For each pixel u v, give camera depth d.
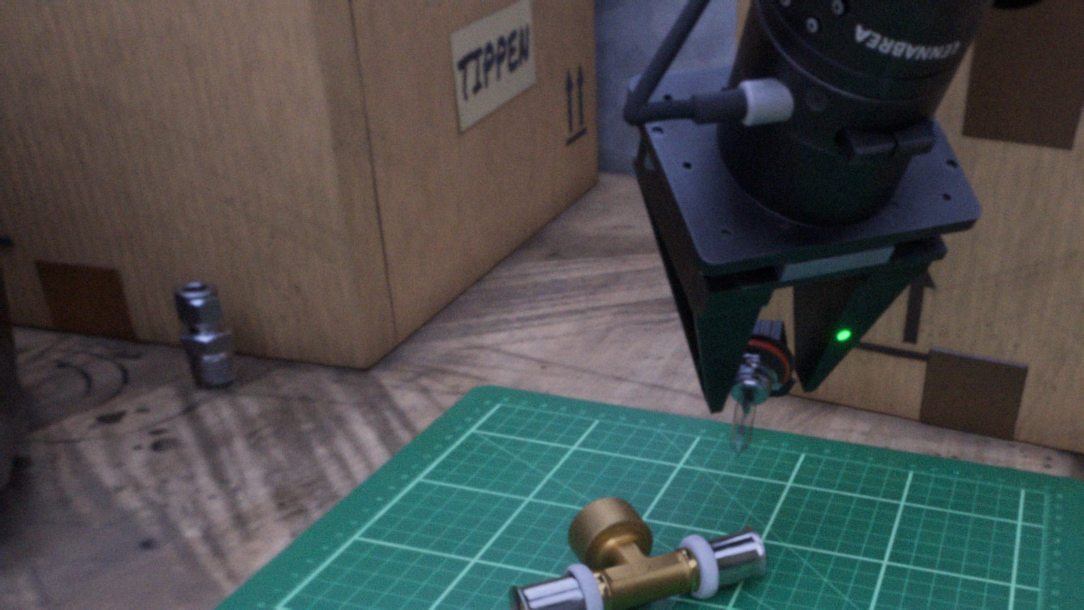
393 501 0.451
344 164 0.509
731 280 0.358
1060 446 0.529
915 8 0.273
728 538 0.402
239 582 0.401
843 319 0.411
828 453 0.509
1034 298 0.497
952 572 0.431
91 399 0.516
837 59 0.290
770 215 0.345
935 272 0.506
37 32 0.493
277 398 0.529
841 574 0.425
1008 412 0.528
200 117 0.501
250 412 0.515
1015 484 0.495
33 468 0.460
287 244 0.528
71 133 0.516
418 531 0.433
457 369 0.569
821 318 0.424
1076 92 0.448
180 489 0.453
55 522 0.427
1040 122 0.458
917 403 0.543
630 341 0.614
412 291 0.594
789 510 0.463
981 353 0.519
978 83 0.458
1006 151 0.469
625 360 0.591
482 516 0.445
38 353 0.555
